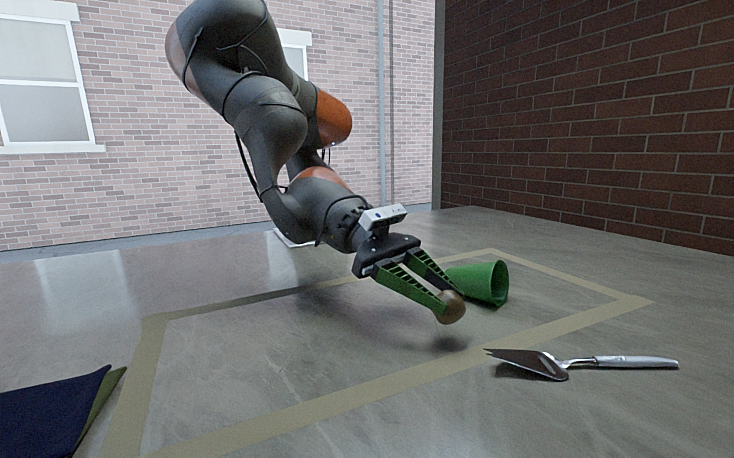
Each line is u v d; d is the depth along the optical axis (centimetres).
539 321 56.1
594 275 74.7
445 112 248.6
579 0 155.8
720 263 79.8
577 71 160.5
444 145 254.3
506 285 64.5
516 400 39.0
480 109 217.9
